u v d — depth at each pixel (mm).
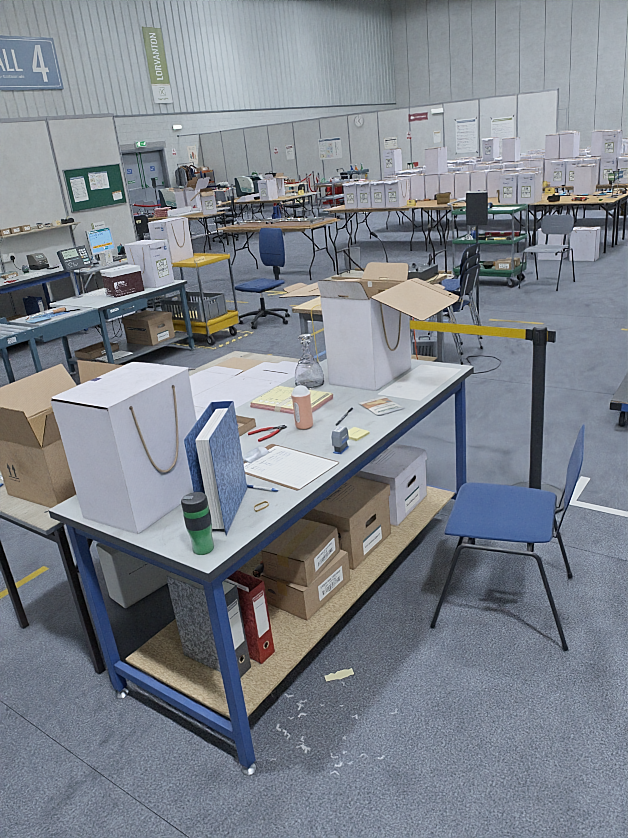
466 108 17322
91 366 2682
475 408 4762
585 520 3322
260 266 11213
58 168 8199
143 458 1998
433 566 3102
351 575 2807
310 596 2559
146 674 2634
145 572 3077
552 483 3689
